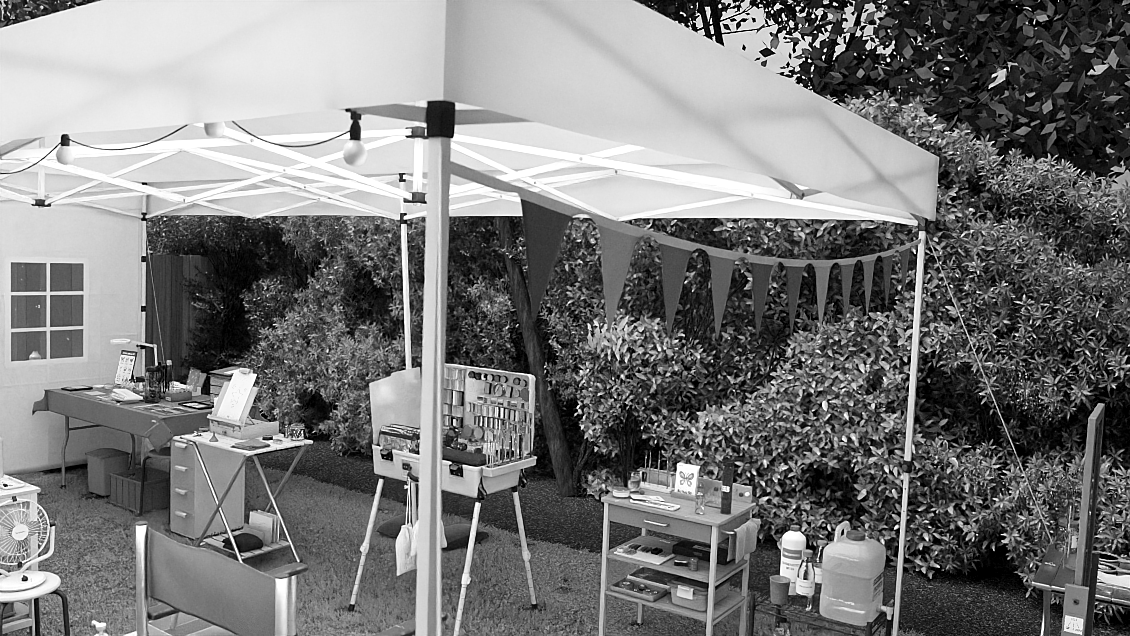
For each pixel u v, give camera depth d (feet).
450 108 4.359
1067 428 16.829
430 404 4.432
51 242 21.777
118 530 18.631
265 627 6.232
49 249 21.749
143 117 5.669
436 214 4.367
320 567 16.878
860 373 18.200
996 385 16.090
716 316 7.122
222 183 20.036
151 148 8.299
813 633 14.799
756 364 20.917
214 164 20.772
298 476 23.613
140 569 6.990
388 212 17.615
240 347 32.360
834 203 13.297
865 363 18.005
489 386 15.370
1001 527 16.687
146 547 7.015
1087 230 17.115
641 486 14.350
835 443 18.000
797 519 19.233
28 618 12.691
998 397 17.089
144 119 5.662
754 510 18.728
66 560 16.742
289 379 29.976
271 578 6.168
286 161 19.279
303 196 20.102
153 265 30.177
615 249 5.802
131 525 18.911
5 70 6.726
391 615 14.907
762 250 19.373
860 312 18.361
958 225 16.553
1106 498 15.104
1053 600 16.576
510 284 24.975
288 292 30.780
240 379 17.267
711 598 12.709
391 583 16.185
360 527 19.489
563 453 22.897
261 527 17.045
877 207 12.952
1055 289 15.870
